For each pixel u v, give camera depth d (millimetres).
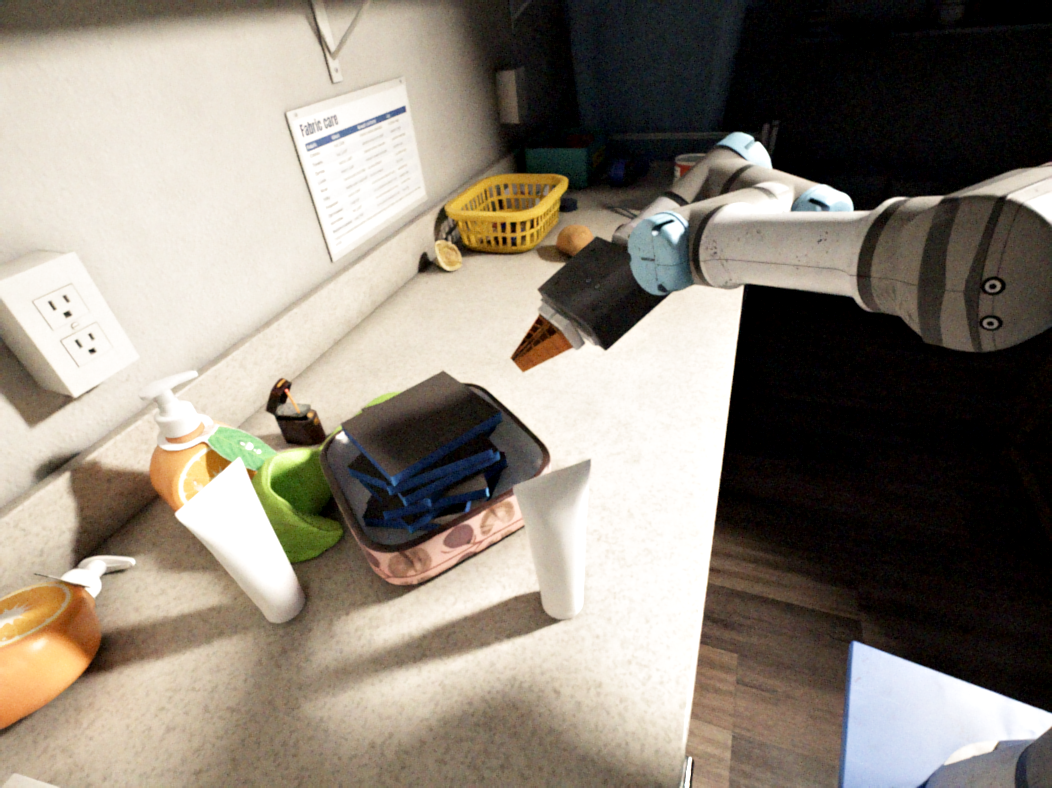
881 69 2803
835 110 2972
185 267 632
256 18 670
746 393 2138
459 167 1193
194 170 625
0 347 481
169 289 618
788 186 449
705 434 626
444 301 956
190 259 637
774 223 353
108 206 546
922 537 1551
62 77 494
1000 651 1285
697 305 867
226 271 684
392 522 517
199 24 605
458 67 1127
